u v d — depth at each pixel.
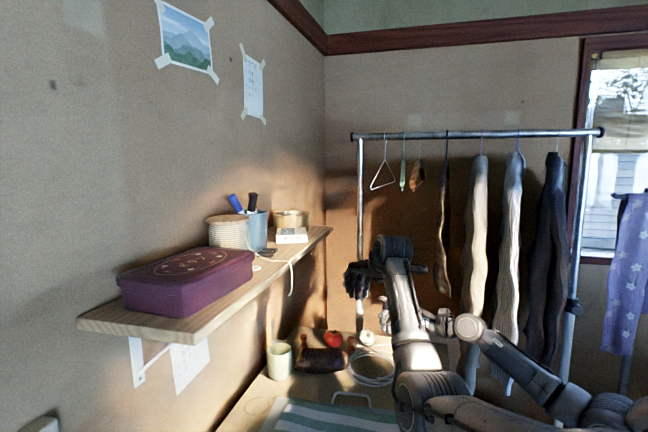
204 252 0.587
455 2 1.367
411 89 1.458
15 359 0.396
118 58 0.515
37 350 0.419
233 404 0.870
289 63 1.148
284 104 1.119
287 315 1.205
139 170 0.560
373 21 1.453
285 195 1.152
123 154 0.529
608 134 1.331
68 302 0.454
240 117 0.858
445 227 1.162
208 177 0.739
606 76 1.293
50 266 0.430
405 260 0.748
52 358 0.436
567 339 1.174
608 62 1.285
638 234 1.027
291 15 1.095
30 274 0.409
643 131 1.302
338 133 1.563
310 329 1.168
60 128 0.437
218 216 0.704
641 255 1.031
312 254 1.457
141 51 0.556
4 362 0.386
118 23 0.513
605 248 1.453
